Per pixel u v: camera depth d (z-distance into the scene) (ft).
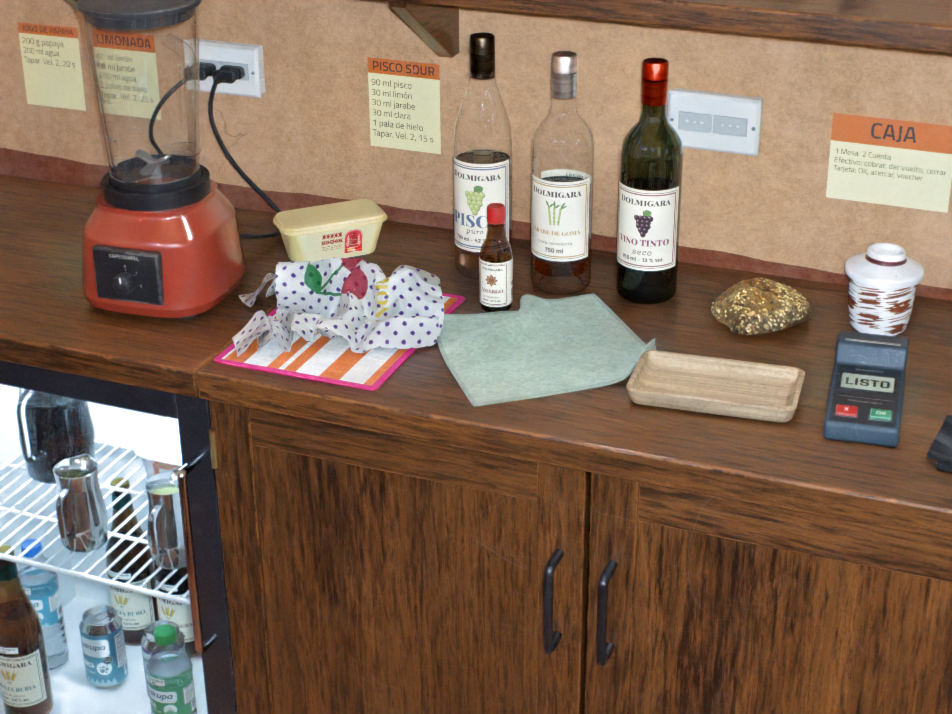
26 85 7.987
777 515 5.518
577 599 5.979
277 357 6.232
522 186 7.218
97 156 8.021
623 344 6.314
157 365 6.207
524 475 5.838
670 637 5.914
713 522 5.625
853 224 6.720
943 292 6.693
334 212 7.109
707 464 5.495
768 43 6.540
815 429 5.707
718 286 6.828
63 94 7.926
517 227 7.310
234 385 6.100
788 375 5.986
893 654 5.593
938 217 6.573
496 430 5.743
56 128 8.044
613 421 5.772
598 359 6.199
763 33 5.792
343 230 7.037
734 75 6.648
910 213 6.610
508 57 6.988
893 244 6.340
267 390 6.051
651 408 5.857
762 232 6.885
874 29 5.638
